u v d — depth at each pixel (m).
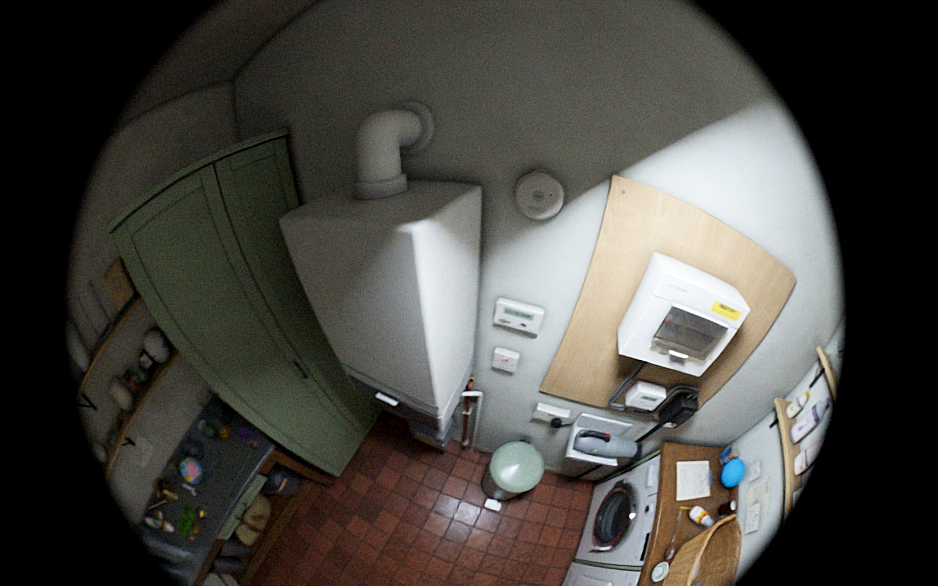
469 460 1.639
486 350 0.907
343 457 1.482
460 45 0.315
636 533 0.603
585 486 1.373
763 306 0.282
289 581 0.674
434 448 1.716
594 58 0.239
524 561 0.998
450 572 0.970
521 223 0.559
